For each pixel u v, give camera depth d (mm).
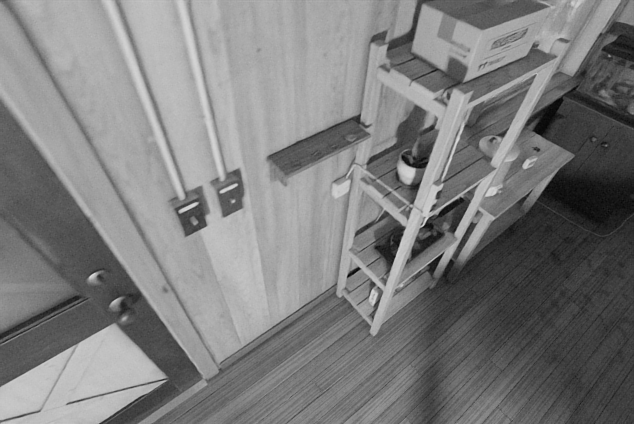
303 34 896
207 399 1775
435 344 1991
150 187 899
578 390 1860
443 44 966
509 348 1988
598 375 1911
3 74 573
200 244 1155
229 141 965
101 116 718
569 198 2640
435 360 1934
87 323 1062
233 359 1869
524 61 1068
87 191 784
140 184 875
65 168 723
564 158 2001
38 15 566
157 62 720
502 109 2195
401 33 1117
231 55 811
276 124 1033
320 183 1365
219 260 1273
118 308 1093
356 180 1418
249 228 1265
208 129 878
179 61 747
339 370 1886
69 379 1182
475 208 1632
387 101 1300
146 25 666
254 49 838
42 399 1173
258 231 1310
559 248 2444
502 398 1821
